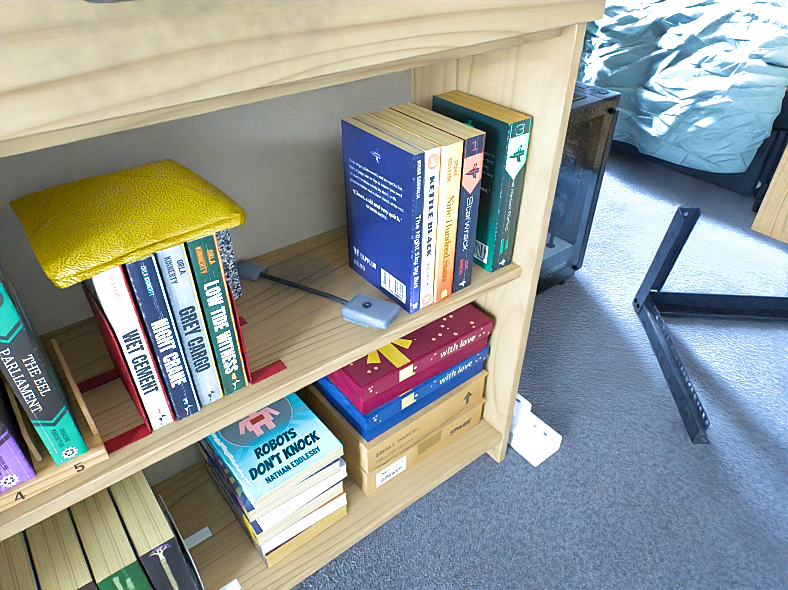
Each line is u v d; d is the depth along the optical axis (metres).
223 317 0.516
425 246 0.630
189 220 0.464
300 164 0.745
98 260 0.419
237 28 0.344
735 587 0.810
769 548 0.857
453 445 0.918
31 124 0.302
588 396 1.106
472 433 0.937
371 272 0.709
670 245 1.137
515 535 0.874
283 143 0.715
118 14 0.302
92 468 0.497
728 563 0.838
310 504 0.744
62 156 0.568
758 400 1.097
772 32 1.466
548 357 1.196
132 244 0.435
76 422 0.506
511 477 0.958
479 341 0.831
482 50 0.524
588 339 1.242
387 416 0.768
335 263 0.758
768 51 1.470
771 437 1.025
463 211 0.640
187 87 0.342
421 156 0.559
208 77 0.347
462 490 0.938
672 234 1.130
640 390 1.119
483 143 0.605
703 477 0.957
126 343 0.468
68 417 0.464
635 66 1.772
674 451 1.001
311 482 0.720
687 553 0.850
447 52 0.499
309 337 0.637
